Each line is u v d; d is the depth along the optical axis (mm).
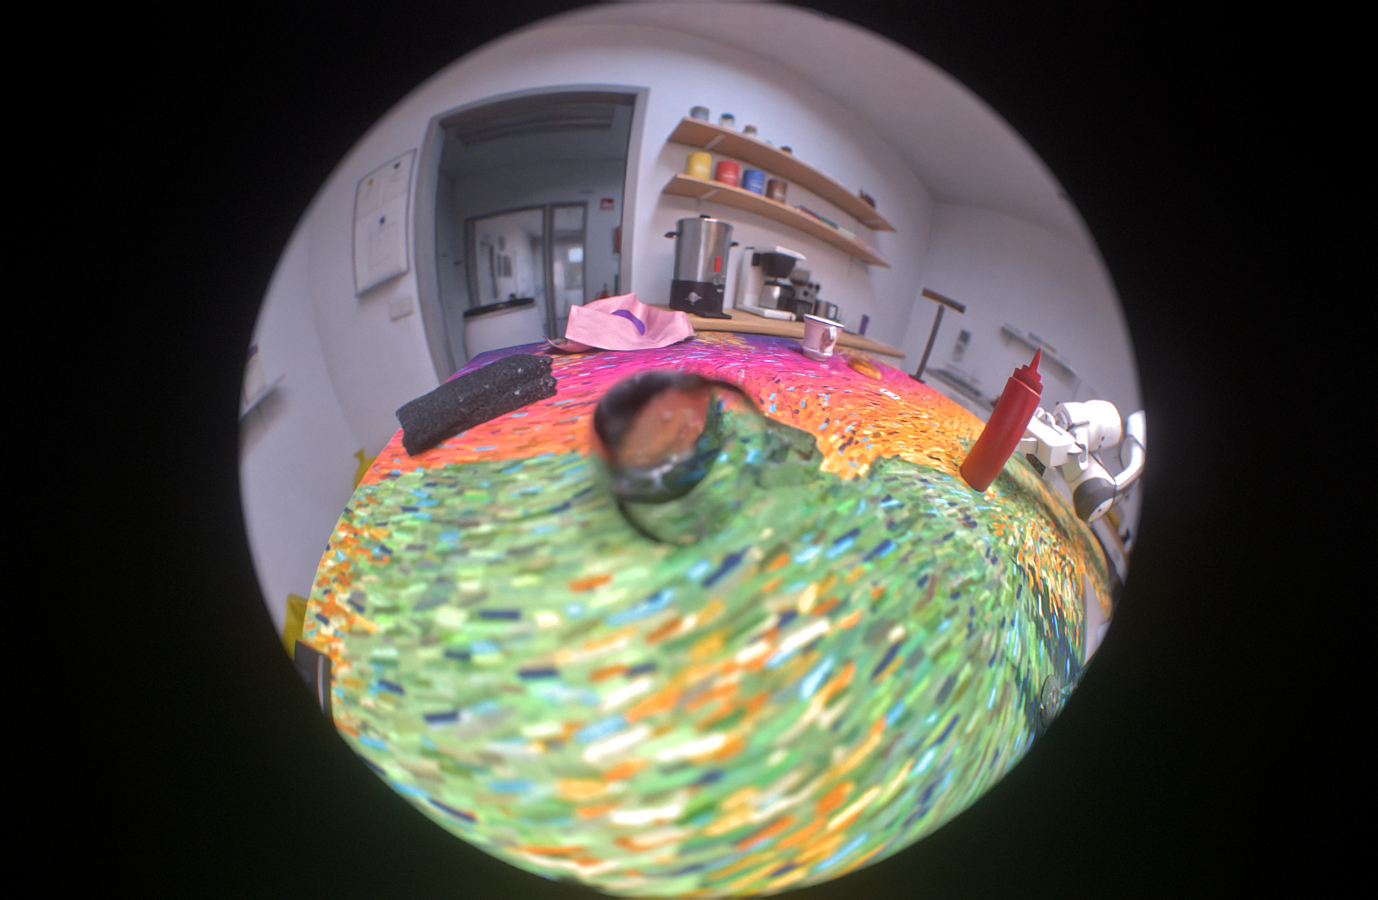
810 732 58
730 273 1082
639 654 90
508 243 3068
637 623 102
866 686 71
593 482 176
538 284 5480
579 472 183
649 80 305
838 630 100
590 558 128
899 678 69
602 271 2408
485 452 187
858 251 1034
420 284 530
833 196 829
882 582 121
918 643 83
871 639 92
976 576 108
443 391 204
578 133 955
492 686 59
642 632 99
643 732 60
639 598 113
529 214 2848
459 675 56
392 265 391
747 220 921
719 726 65
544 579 112
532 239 4612
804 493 186
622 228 789
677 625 104
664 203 776
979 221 644
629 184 668
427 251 483
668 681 81
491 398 224
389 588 70
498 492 154
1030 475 252
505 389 236
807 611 110
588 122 782
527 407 258
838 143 638
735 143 554
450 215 1166
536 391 261
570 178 1557
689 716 68
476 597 92
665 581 123
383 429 737
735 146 578
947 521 160
